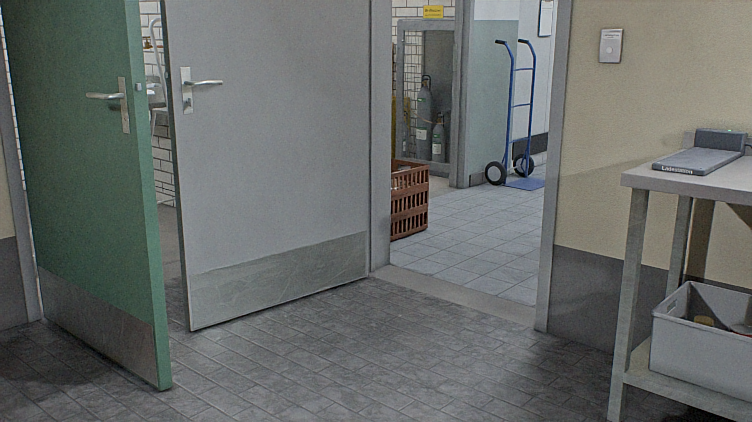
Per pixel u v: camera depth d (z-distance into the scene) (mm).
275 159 3009
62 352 2735
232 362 2659
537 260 3812
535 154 6277
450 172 5484
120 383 2502
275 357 2700
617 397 2179
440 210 4819
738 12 2201
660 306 2157
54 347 2776
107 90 2249
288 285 3202
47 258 2871
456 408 2347
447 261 3791
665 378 2112
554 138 2706
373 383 2508
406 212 4163
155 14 4538
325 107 3134
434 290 3380
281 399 2400
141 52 2142
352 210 3376
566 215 2753
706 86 2309
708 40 2276
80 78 2356
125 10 2079
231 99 2804
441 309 3157
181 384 2497
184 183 2741
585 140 2634
